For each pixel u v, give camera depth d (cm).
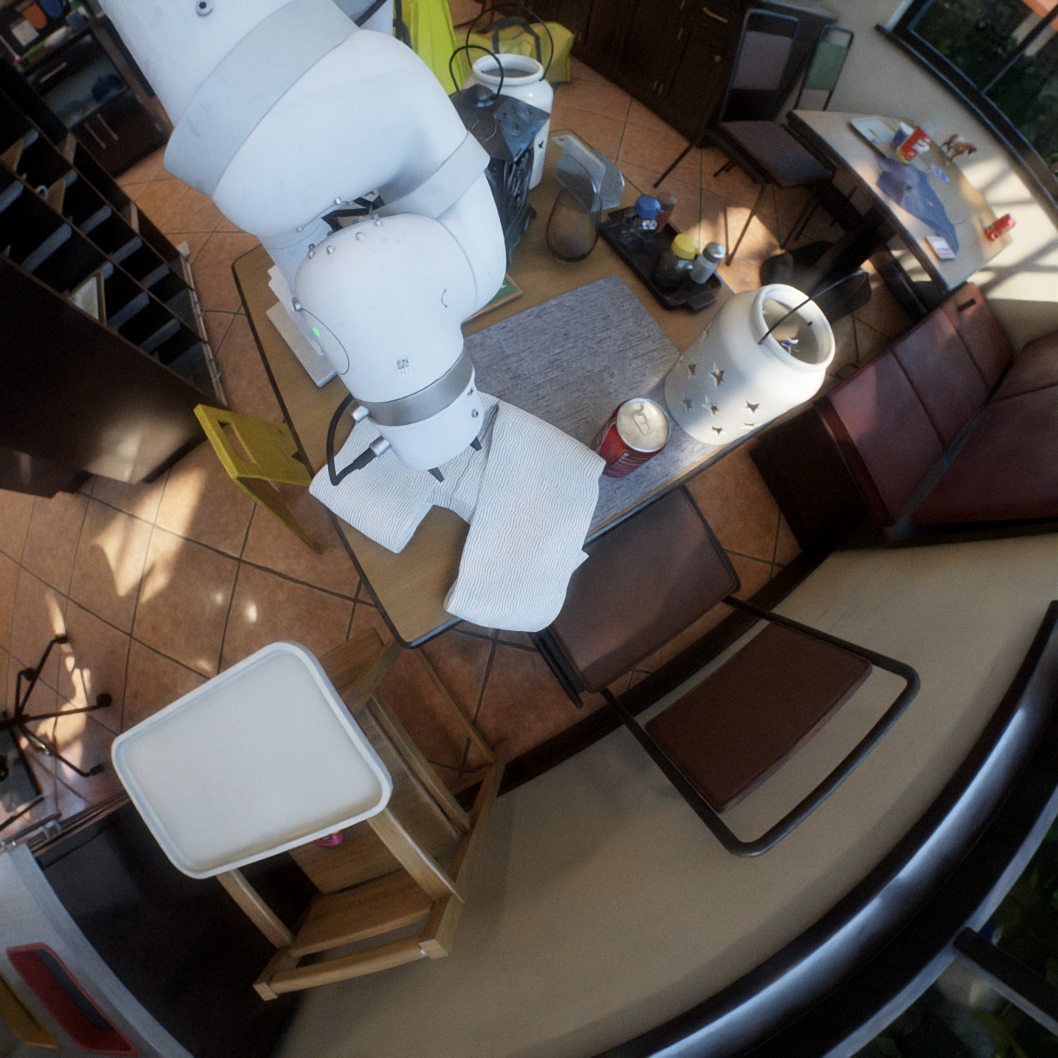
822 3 78.7
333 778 44.1
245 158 10.1
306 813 42.9
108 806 49.5
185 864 38.7
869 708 50.9
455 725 112.6
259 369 124.4
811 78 92.2
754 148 100.1
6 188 33.0
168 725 42.9
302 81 9.1
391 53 10.4
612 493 50.8
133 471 102.9
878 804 34.7
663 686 106.6
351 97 10.5
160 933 30.4
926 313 131.4
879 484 86.7
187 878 41.6
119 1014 16.7
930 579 65.1
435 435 25.2
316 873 55.7
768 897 33.2
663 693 104.1
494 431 48.1
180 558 113.2
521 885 58.9
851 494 94.6
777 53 78.2
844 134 73.7
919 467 87.9
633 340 54.2
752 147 100.1
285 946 38.9
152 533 113.6
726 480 128.9
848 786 40.9
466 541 47.3
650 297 56.0
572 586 74.1
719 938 31.5
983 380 99.3
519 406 51.6
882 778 37.7
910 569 73.8
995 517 54.5
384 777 43.3
